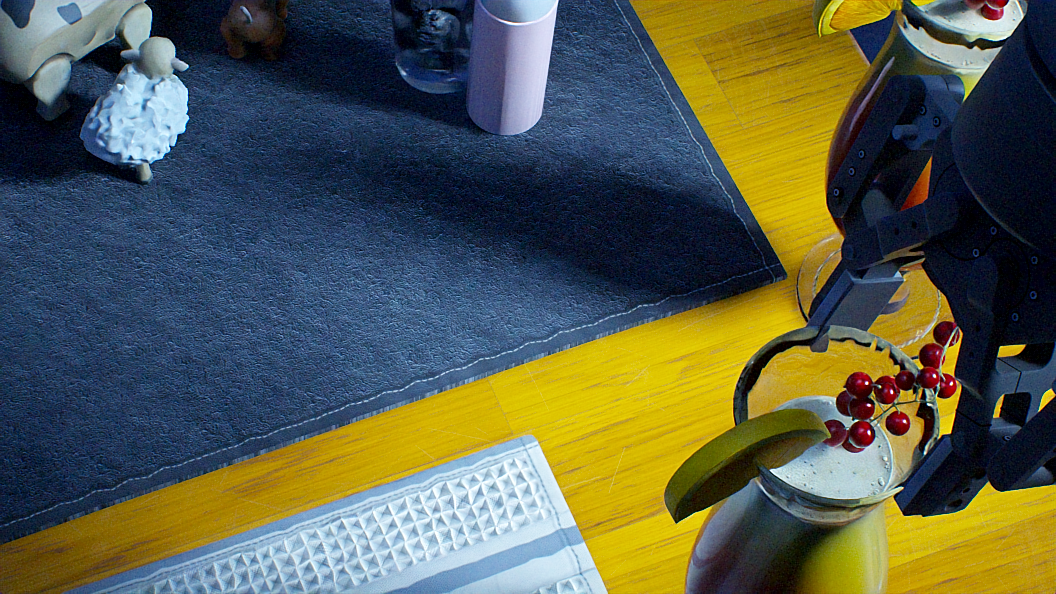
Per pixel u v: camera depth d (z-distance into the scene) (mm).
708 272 1102
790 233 1121
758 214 1127
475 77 1114
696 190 1128
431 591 1009
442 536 1024
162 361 1065
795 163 1144
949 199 743
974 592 1022
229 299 1084
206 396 1056
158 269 1092
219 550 1016
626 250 1107
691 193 1126
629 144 1141
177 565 1012
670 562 1024
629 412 1064
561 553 1021
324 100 1149
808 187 1136
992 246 739
